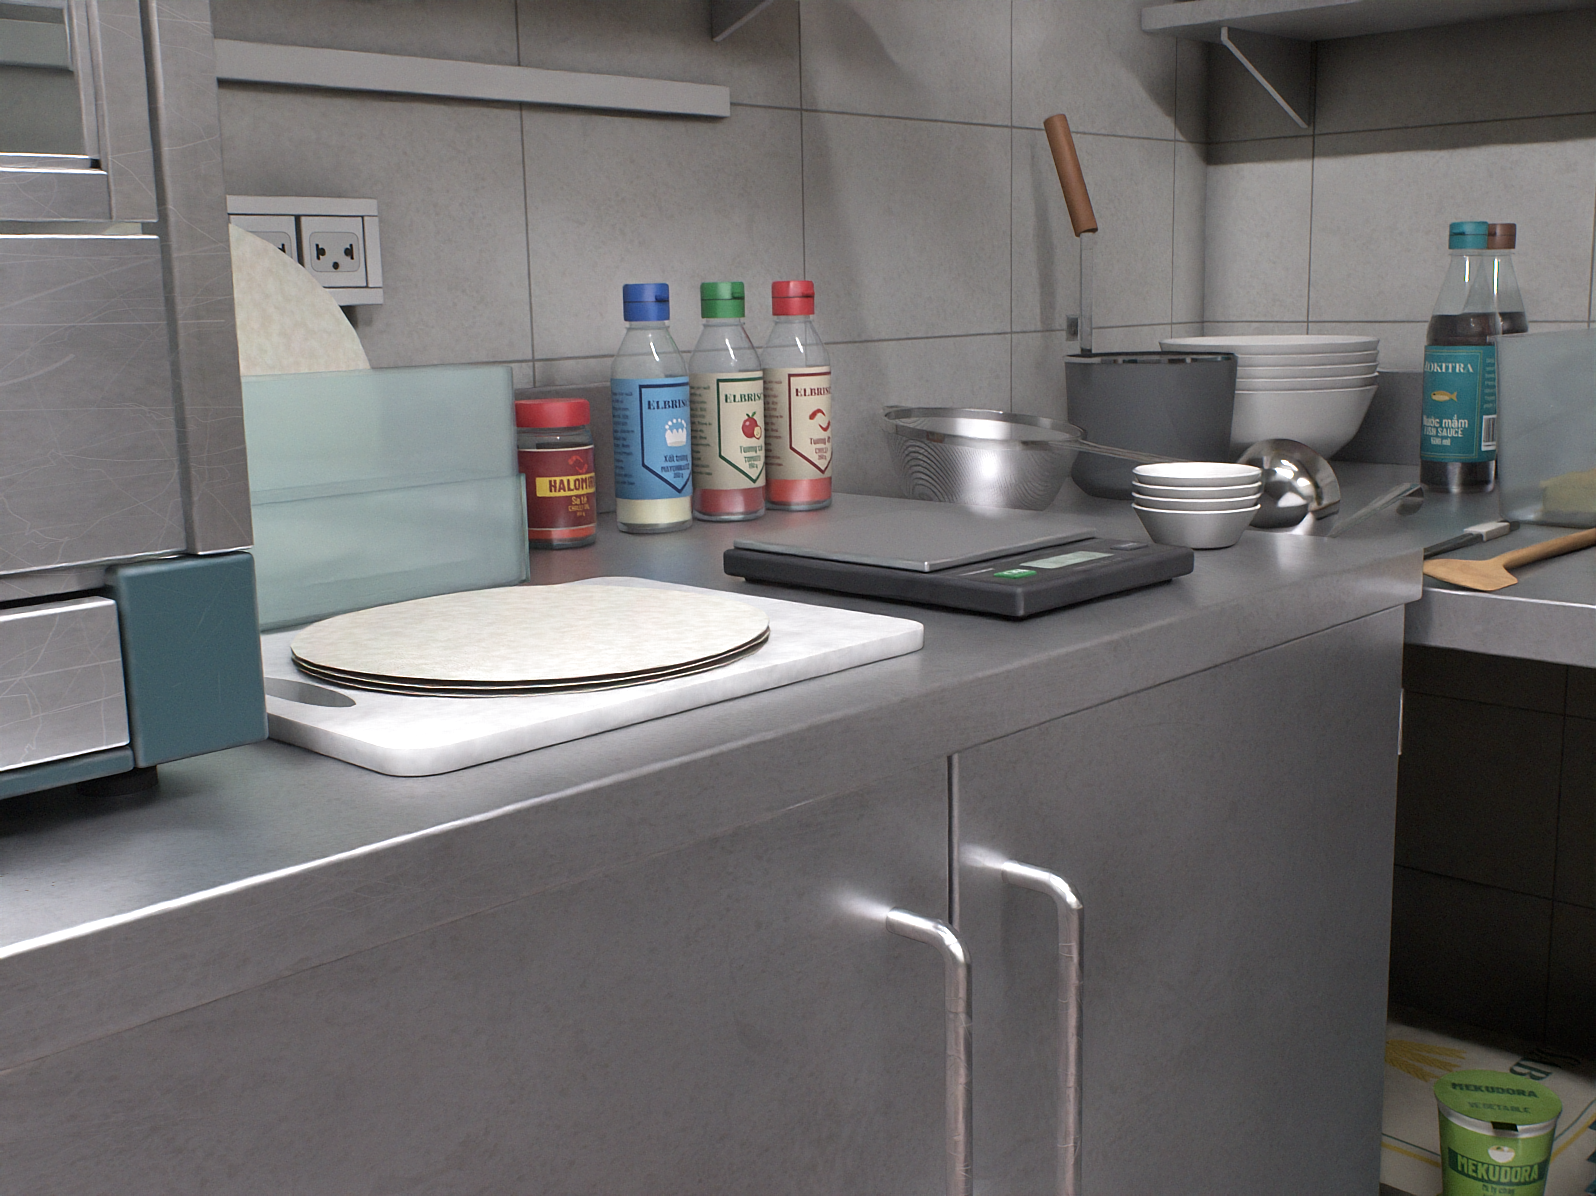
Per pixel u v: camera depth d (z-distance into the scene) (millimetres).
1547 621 1070
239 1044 532
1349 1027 1120
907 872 764
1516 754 1810
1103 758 870
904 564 928
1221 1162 1011
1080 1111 813
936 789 773
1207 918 967
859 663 786
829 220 1518
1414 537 1330
